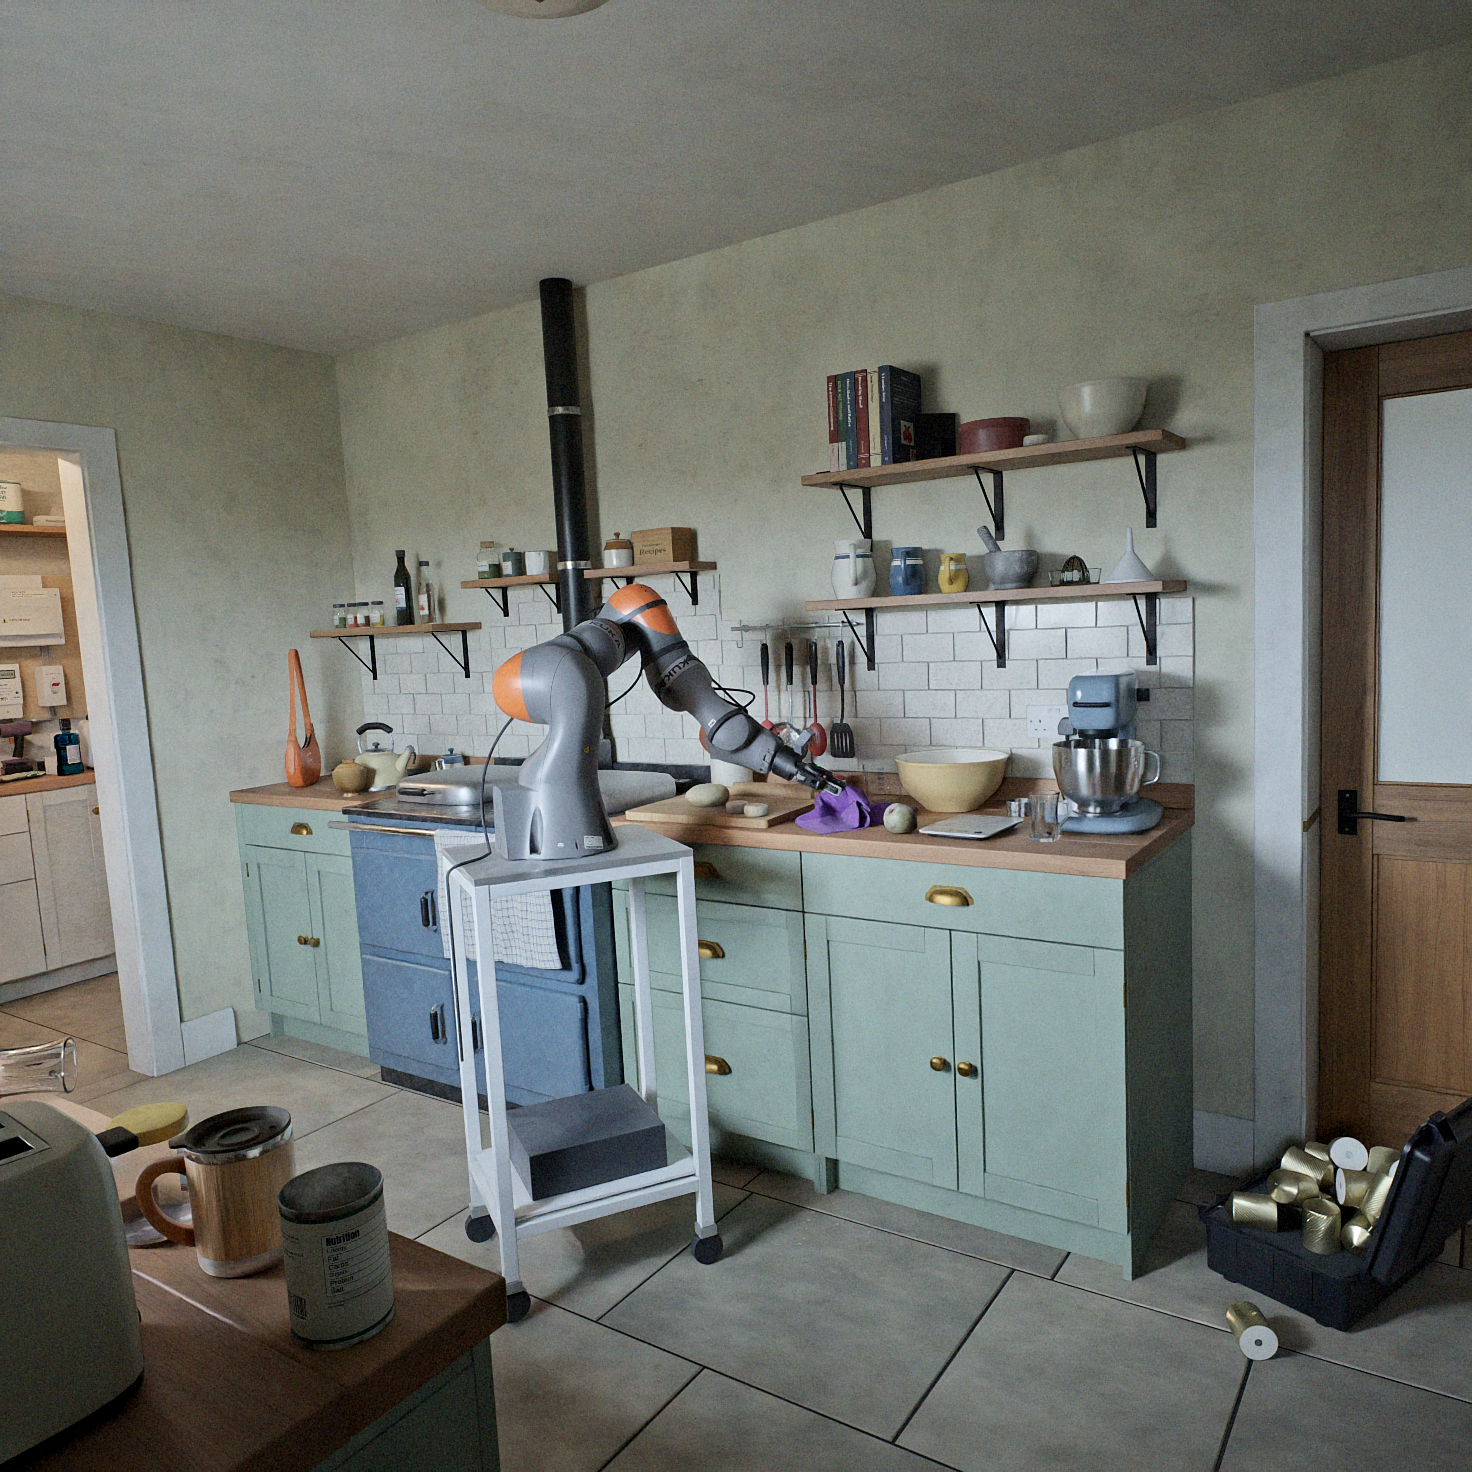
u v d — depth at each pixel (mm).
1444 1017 2672
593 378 3592
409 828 3220
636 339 3478
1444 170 2289
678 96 2310
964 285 2877
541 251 3216
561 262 3322
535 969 3060
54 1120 787
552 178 2697
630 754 3684
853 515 3042
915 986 2539
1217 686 2653
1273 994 2650
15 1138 762
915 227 2931
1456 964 2645
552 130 2437
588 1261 2530
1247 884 2670
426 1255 936
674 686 2668
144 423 3690
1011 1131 2449
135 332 3660
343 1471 784
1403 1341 2121
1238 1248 2298
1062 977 2341
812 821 2732
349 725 4374
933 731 3066
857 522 3058
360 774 3662
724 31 2063
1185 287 2587
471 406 3910
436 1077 3411
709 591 3427
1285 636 2542
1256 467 2533
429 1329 838
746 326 3252
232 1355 818
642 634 2697
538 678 2340
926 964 2506
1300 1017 2625
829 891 2626
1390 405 2588
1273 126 2449
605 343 3548
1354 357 2599
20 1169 715
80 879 4825
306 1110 3422
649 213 2962
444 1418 860
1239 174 2497
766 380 3237
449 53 2091
